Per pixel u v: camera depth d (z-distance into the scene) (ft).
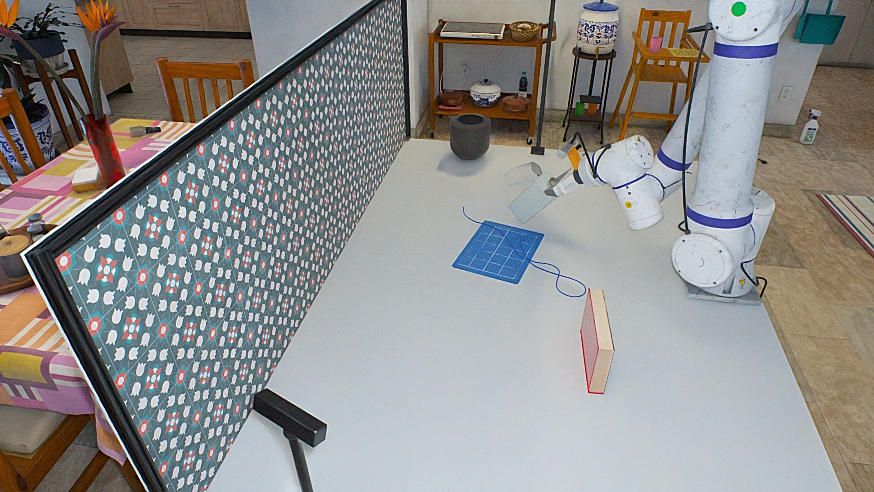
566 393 4.414
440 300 5.350
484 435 4.092
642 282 5.573
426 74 14.817
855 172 12.817
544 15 13.788
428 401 4.352
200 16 21.955
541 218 6.566
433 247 6.078
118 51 16.455
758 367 4.627
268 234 4.258
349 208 6.117
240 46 21.521
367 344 4.864
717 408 4.281
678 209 6.738
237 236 3.800
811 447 3.980
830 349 8.117
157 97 16.895
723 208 4.449
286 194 4.499
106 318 2.647
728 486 3.737
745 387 4.451
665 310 5.225
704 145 4.383
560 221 6.512
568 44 14.086
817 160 13.327
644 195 5.037
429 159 7.853
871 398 7.354
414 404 4.328
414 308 5.255
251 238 3.998
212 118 3.313
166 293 3.090
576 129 14.792
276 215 4.359
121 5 22.198
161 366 3.109
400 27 7.412
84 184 6.830
